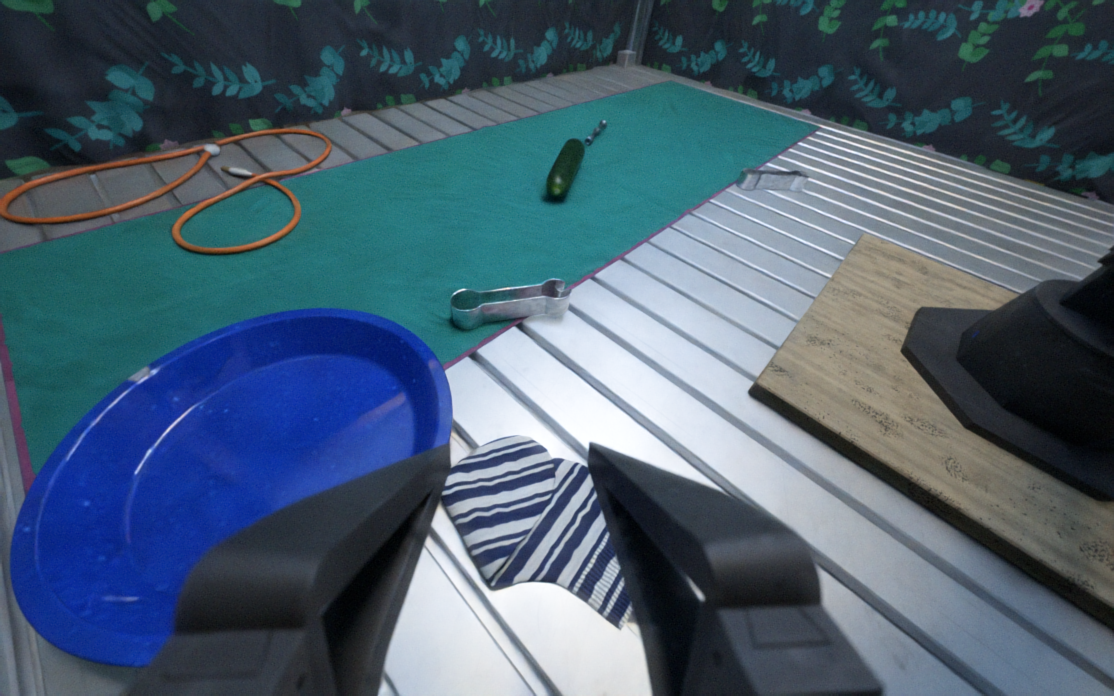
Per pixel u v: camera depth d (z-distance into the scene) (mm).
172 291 376
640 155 703
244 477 262
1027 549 256
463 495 255
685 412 330
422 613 221
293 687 56
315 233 460
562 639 218
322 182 543
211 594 58
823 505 284
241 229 453
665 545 81
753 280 469
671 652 87
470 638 215
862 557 261
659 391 343
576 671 209
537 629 220
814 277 484
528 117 791
